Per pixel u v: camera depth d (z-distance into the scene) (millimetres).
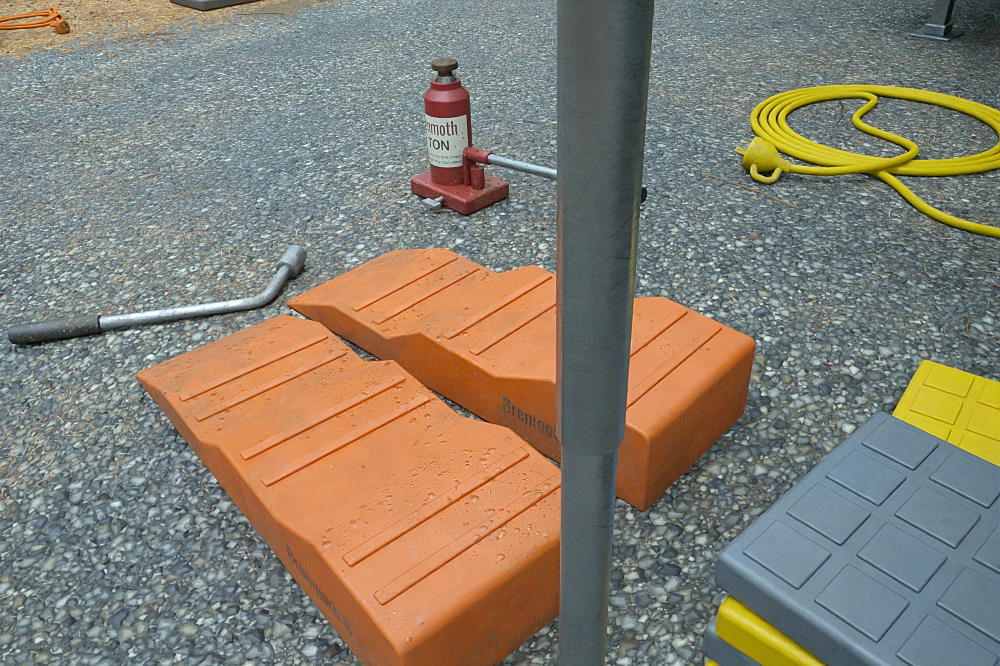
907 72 1788
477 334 833
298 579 650
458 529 579
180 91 1871
